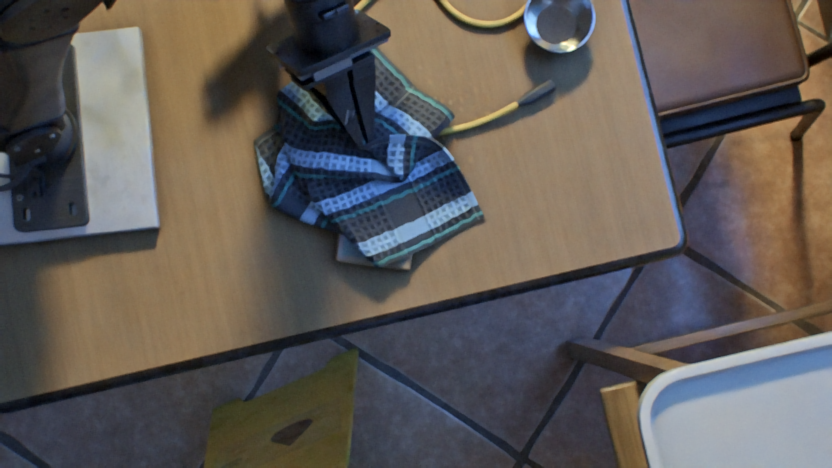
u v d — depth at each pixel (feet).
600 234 3.509
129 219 3.461
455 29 3.563
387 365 5.828
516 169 3.526
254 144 3.532
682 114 4.436
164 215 3.513
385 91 3.523
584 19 3.518
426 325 5.839
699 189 5.901
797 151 5.918
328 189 3.437
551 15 3.565
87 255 3.502
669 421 3.481
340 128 3.399
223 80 3.549
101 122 3.486
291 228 3.510
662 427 3.480
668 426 3.480
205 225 3.510
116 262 3.500
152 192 3.468
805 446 3.476
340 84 3.201
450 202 3.497
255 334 3.482
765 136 5.925
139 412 5.800
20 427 5.793
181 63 3.553
